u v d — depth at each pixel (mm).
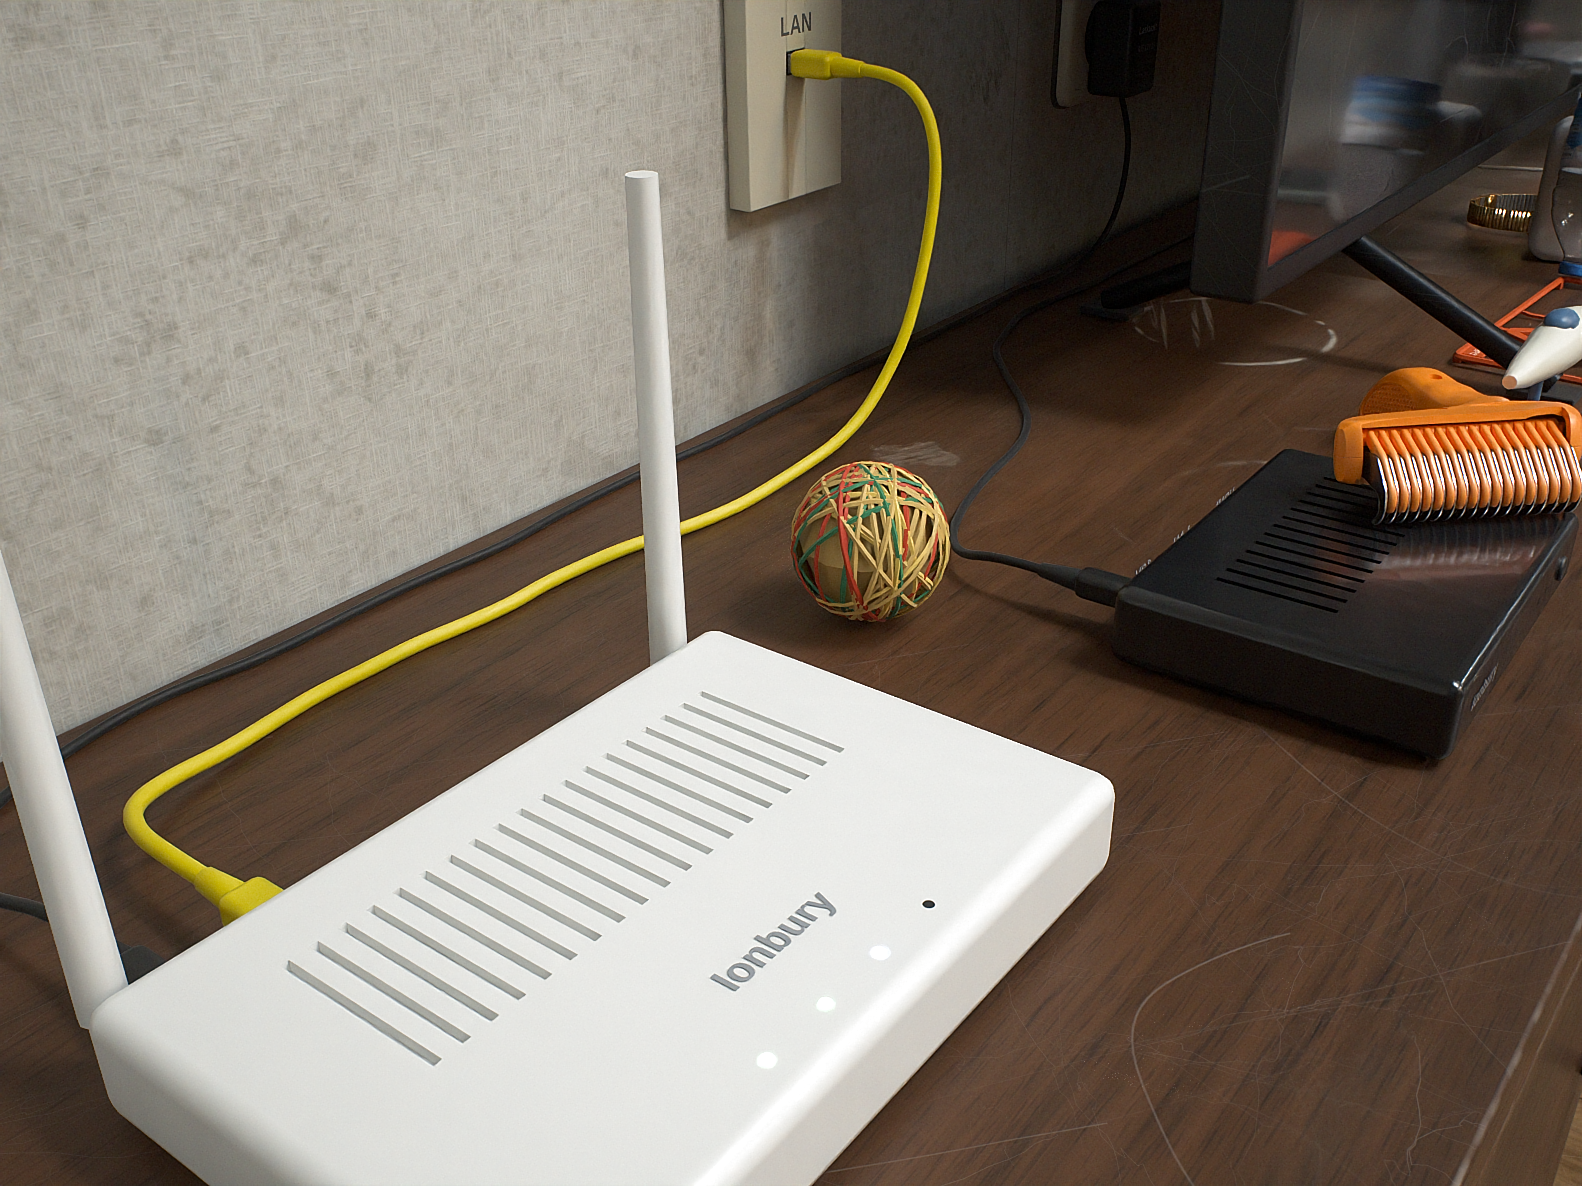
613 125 626
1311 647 467
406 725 486
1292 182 653
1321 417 710
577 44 599
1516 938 392
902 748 410
